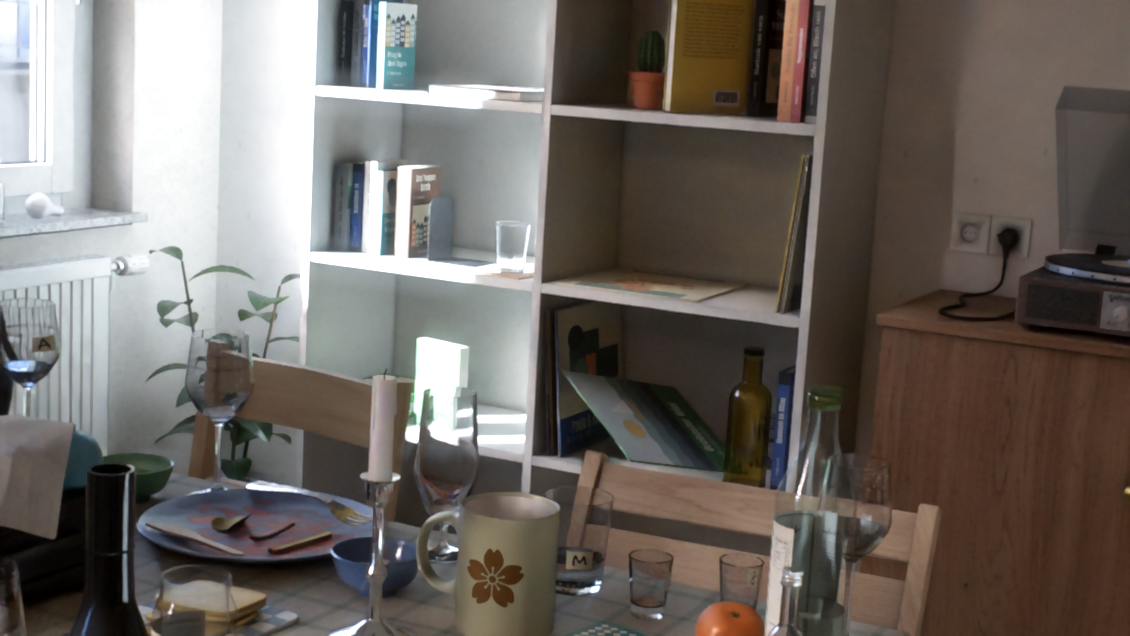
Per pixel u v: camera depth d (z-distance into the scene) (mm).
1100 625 2969
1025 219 3368
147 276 4126
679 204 3704
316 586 1719
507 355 3957
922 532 1877
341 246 3794
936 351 3047
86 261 3780
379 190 3733
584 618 1671
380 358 4060
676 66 3318
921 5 3422
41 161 3941
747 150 3614
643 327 3782
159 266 4160
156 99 4073
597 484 2038
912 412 3082
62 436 1623
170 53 4097
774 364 3645
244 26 4222
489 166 3917
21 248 3744
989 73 3375
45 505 1569
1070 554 2979
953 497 3065
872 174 3453
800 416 3247
